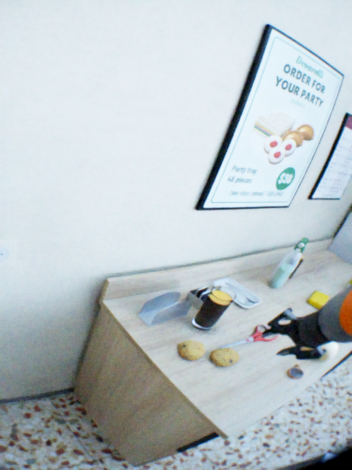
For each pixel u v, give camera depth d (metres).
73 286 0.799
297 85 0.766
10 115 0.489
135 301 0.857
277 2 0.584
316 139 0.955
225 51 0.614
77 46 0.470
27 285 0.719
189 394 0.552
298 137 0.895
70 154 0.591
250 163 0.844
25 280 0.708
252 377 0.625
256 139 0.802
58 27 0.432
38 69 0.464
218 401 0.538
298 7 0.620
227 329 0.805
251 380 0.614
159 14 0.495
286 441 1.008
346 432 1.017
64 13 0.419
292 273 1.155
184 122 0.678
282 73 0.713
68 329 0.900
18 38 0.412
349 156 1.162
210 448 0.975
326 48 0.760
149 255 0.875
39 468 0.707
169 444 0.586
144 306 0.784
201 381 0.597
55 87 0.499
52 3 0.396
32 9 0.388
